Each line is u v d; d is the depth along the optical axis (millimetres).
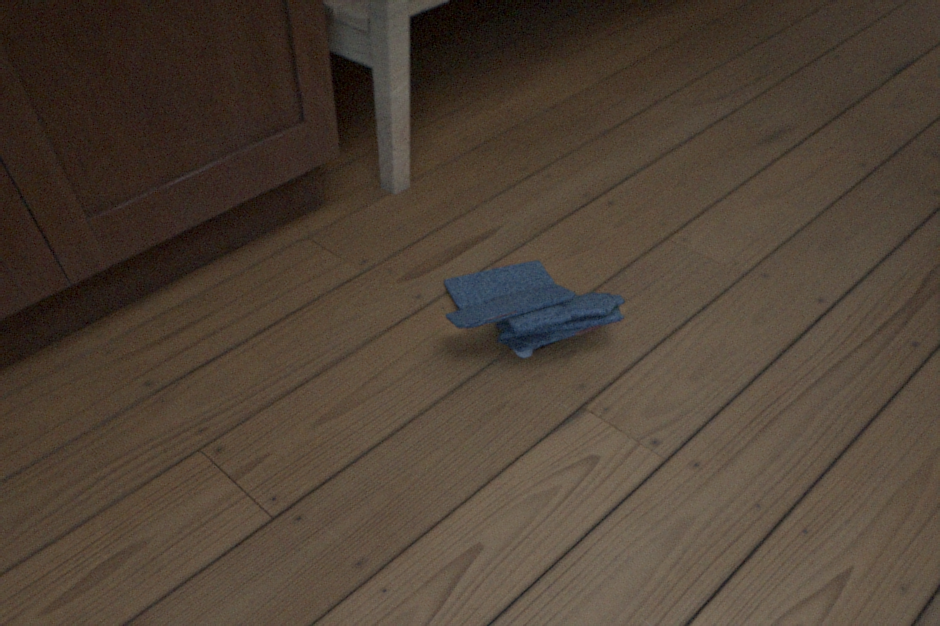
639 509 670
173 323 863
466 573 635
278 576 640
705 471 695
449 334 832
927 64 1211
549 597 617
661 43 1301
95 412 775
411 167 1065
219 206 841
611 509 673
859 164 1025
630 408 750
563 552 645
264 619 614
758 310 838
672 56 1266
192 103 743
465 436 734
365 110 1182
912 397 744
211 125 774
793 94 1163
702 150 1065
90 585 642
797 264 889
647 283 876
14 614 626
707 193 994
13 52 603
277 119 828
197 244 902
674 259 904
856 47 1262
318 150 892
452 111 1169
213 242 917
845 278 868
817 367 777
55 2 601
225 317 866
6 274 714
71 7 611
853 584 614
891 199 968
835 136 1076
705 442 717
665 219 959
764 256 901
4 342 803
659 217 962
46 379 810
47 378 811
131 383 801
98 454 738
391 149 962
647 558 637
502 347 815
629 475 695
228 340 840
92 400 787
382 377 792
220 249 933
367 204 1009
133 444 744
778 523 660
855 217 946
